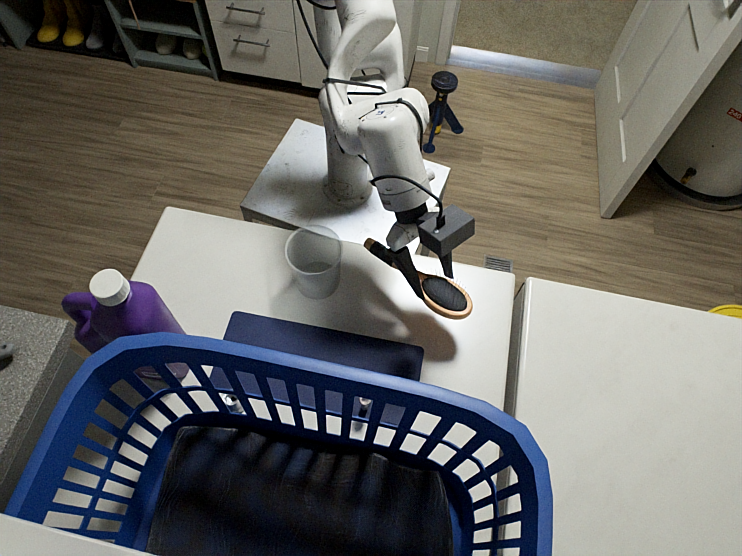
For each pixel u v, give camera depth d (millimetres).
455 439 820
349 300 930
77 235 2124
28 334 959
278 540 713
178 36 2609
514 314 1007
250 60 2368
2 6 2478
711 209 2276
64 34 2634
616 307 939
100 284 629
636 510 777
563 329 915
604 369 882
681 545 755
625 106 2149
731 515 776
